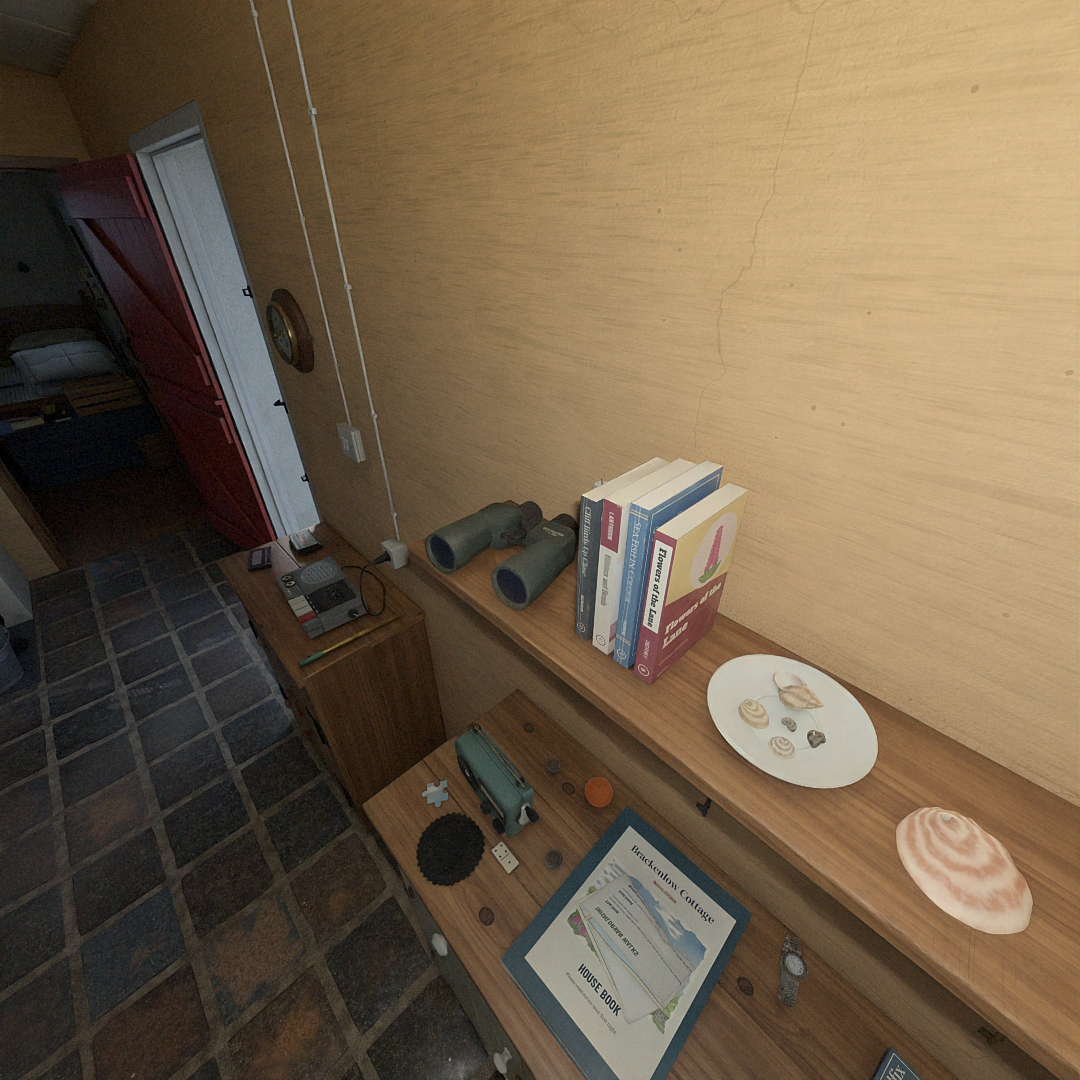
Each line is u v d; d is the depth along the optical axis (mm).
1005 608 402
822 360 429
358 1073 1227
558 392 681
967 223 333
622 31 442
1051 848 390
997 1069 587
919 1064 643
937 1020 625
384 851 1650
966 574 413
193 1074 1230
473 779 909
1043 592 380
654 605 474
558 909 762
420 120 670
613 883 766
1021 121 299
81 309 5317
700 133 429
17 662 2278
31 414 3838
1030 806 417
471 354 791
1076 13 271
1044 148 297
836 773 426
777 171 399
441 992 1351
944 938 343
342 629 1369
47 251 5031
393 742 1594
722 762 454
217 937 1464
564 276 596
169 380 2560
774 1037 666
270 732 2034
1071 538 356
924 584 439
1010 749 440
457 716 1603
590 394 639
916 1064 643
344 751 1455
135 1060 1252
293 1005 1334
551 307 630
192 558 3069
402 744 1631
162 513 3534
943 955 336
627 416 609
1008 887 359
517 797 837
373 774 1590
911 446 406
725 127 413
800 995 700
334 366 1192
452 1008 1324
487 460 879
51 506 3646
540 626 605
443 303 793
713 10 388
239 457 2449
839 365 421
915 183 343
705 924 743
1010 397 351
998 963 332
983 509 387
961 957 335
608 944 685
